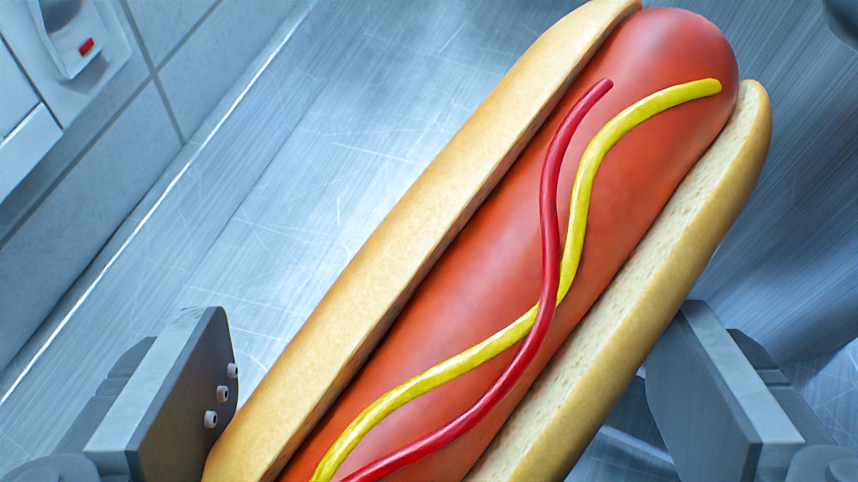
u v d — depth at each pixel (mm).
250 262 452
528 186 100
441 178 103
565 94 104
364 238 466
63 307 344
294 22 452
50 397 352
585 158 98
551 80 99
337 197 481
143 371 97
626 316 97
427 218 100
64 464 79
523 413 105
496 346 97
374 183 489
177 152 392
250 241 460
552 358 108
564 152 99
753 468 83
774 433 83
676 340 106
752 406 87
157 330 425
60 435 375
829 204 211
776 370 101
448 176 102
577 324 108
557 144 99
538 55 103
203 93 394
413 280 100
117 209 360
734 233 241
